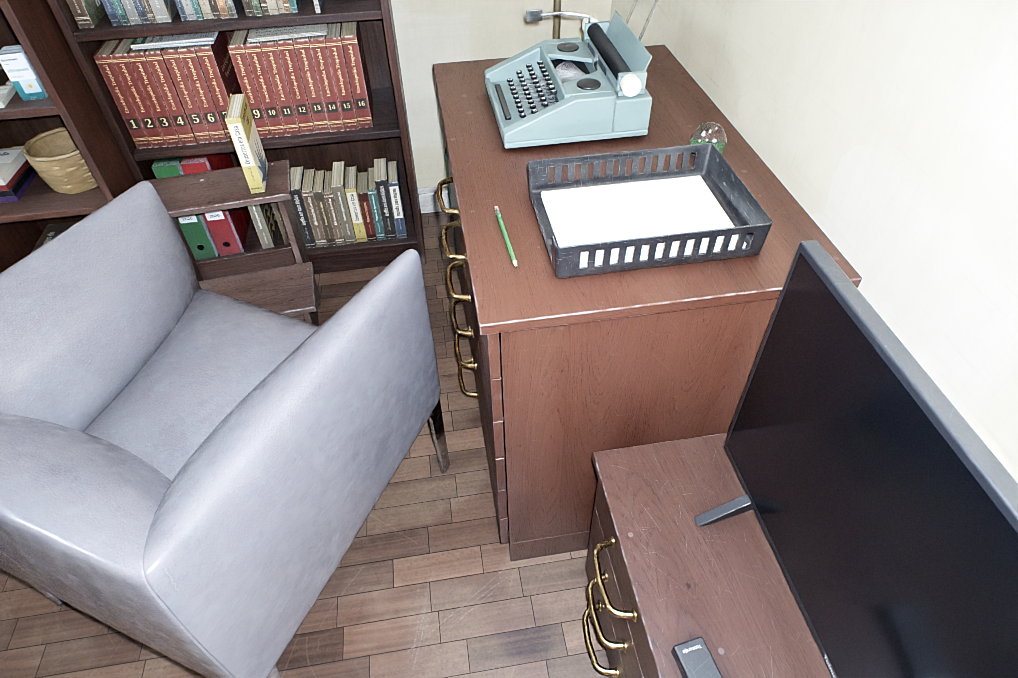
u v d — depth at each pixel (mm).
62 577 882
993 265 773
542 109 1357
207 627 869
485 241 1072
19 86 1641
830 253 1031
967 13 765
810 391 788
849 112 998
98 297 1215
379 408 1177
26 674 1355
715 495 1063
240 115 1600
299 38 1757
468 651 1371
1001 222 755
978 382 817
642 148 1278
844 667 790
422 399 1366
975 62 762
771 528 937
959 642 592
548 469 1253
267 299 1808
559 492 1321
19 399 1097
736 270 1006
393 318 1144
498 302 964
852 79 981
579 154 1266
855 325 685
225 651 924
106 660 1372
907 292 922
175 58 1725
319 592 1153
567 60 1436
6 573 1514
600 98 1225
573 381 1073
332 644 1386
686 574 970
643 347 1040
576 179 1201
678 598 945
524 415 1118
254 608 963
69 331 1163
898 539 659
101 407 1237
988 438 812
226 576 879
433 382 1407
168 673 1351
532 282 995
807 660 881
